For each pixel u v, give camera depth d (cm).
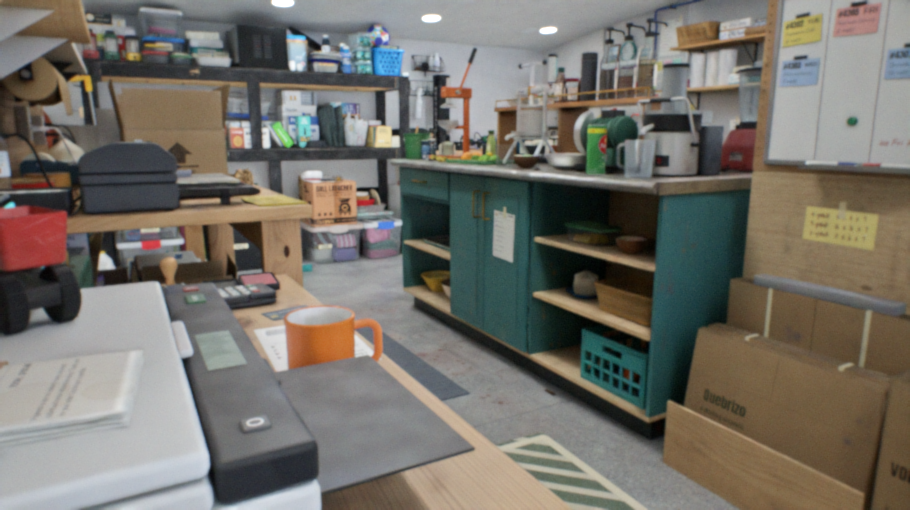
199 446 30.0
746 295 191.6
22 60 98.2
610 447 206.7
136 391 35.3
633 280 237.9
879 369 159.1
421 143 349.7
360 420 52.7
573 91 281.8
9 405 32.1
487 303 285.0
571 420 226.3
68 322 49.6
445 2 462.6
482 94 618.8
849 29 164.6
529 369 273.1
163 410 33.8
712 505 174.4
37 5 75.1
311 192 488.1
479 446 60.8
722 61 438.1
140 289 60.3
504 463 57.6
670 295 197.8
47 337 46.0
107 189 121.6
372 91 550.0
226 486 30.0
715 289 208.8
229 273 218.8
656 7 503.6
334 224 498.3
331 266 491.4
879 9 157.8
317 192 486.1
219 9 453.2
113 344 44.4
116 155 121.4
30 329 47.8
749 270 199.5
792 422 163.8
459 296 308.0
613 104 249.8
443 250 338.3
